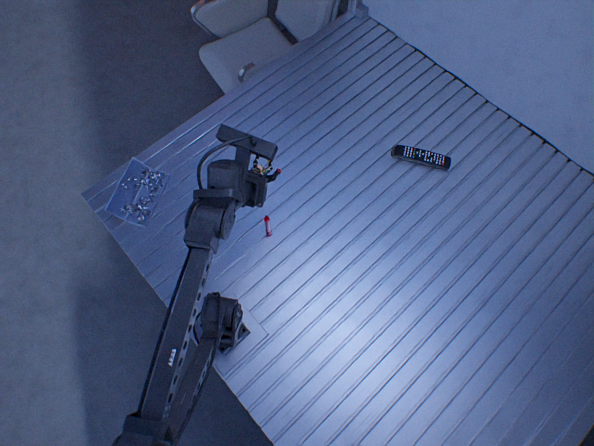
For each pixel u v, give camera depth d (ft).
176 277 3.697
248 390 3.297
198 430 5.785
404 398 3.257
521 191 4.015
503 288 3.616
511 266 3.699
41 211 7.260
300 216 3.933
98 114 8.143
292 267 3.722
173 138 4.331
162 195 4.073
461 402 3.239
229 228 2.332
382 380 3.315
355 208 3.961
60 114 8.156
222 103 4.517
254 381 3.328
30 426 5.830
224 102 4.523
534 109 4.128
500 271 3.681
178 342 1.991
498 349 3.402
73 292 6.640
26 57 8.815
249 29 6.832
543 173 4.097
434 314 3.529
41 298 6.605
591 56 3.386
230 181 2.316
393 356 3.391
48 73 8.614
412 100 4.501
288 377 3.334
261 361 3.388
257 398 3.271
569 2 3.237
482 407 3.222
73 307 6.538
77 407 5.928
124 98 8.303
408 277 3.709
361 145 4.263
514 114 4.350
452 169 4.174
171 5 9.430
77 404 5.944
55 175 7.567
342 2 9.054
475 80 4.465
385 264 3.723
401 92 4.599
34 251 6.945
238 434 5.758
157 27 9.137
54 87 8.451
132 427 1.804
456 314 3.527
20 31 9.149
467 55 4.342
